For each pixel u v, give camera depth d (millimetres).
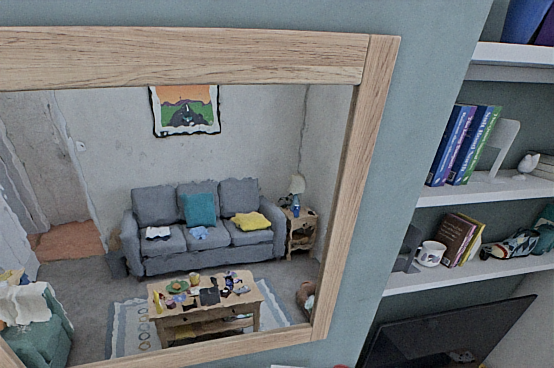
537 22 644
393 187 652
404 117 553
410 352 1439
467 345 1552
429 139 596
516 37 668
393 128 562
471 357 1668
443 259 1162
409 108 544
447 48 490
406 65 493
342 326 949
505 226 1286
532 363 1647
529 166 924
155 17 381
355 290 850
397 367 1508
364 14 433
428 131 583
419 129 576
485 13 468
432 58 495
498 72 816
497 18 740
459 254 1111
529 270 1185
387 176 630
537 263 1193
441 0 443
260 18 408
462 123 766
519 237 1168
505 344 1778
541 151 995
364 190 639
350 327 963
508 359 1778
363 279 828
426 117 563
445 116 571
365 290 861
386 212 694
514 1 639
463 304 1623
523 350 1682
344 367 966
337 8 420
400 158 609
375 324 1533
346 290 841
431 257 1120
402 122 559
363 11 430
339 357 1066
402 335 1316
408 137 582
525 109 933
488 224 1251
